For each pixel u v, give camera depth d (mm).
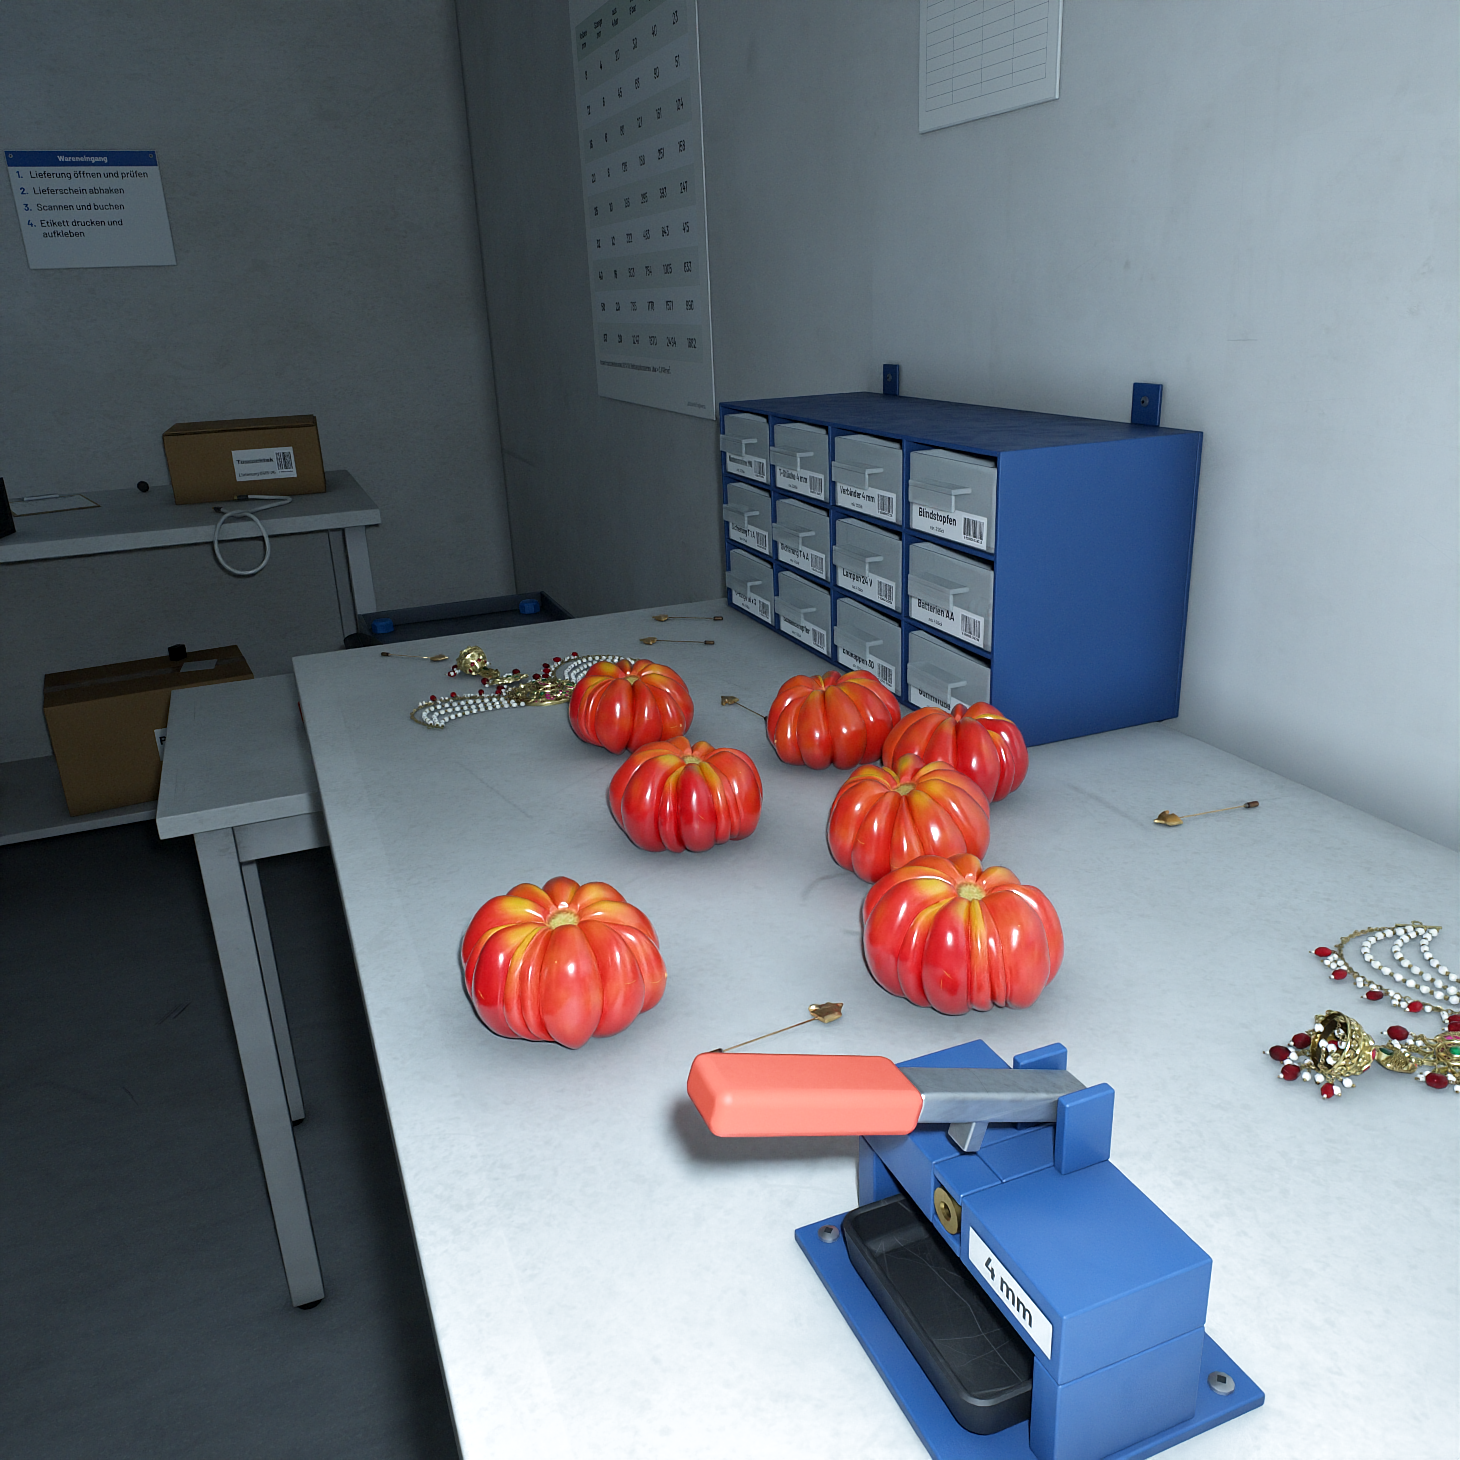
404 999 591
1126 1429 340
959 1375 365
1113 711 895
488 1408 370
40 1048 2150
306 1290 1550
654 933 575
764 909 662
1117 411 932
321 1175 1805
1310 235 744
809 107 1310
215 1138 1896
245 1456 1366
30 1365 1497
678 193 1698
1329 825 734
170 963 2414
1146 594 874
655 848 726
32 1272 1644
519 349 2783
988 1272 349
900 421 993
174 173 2712
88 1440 1394
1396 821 755
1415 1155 459
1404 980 567
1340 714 782
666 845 716
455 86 2873
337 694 1063
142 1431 1402
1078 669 870
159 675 2606
